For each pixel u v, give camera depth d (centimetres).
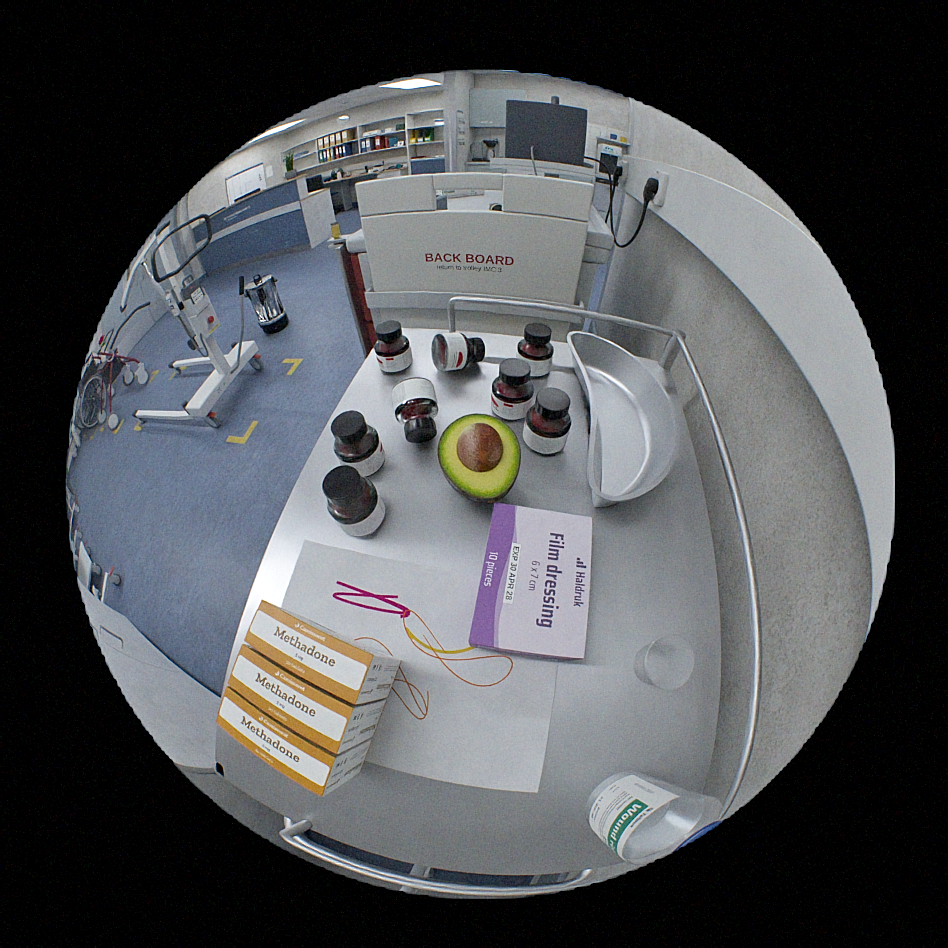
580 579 22.7
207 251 299.9
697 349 46.5
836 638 13.2
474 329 68.2
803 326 16.4
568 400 29.2
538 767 18.2
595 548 27.7
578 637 20.4
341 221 406.4
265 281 170.9
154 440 151.7
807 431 22.1
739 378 34.8
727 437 37.7
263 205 256.4
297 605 24.5
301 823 13.0
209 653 91.2
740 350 34.1
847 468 16.1
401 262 56.1
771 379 27.9
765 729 17.4
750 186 19.0
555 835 14.7
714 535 38.3
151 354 223.5
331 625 23.8
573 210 42.6
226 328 221.4
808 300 14.6
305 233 302.6
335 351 185.8
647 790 12.5
